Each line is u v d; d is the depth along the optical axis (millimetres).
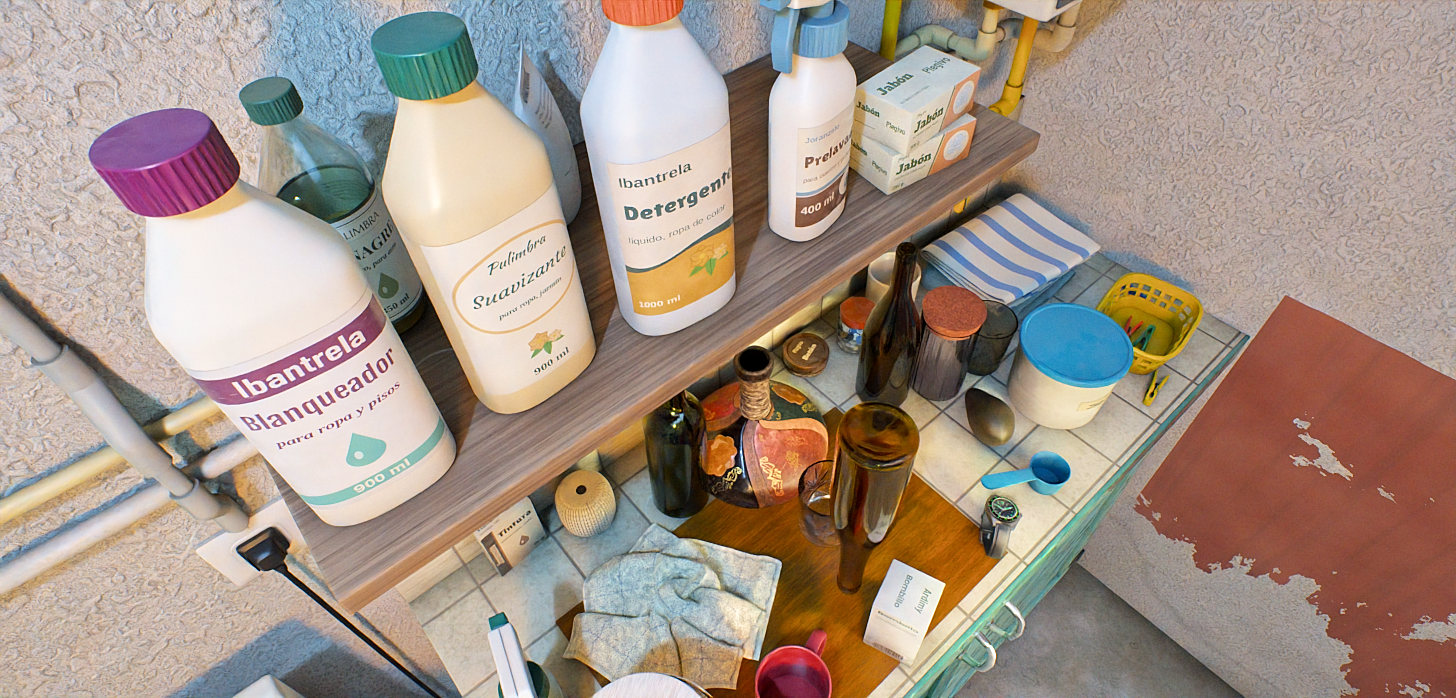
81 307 544
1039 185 1407
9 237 494
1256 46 1021
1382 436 1160
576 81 712
